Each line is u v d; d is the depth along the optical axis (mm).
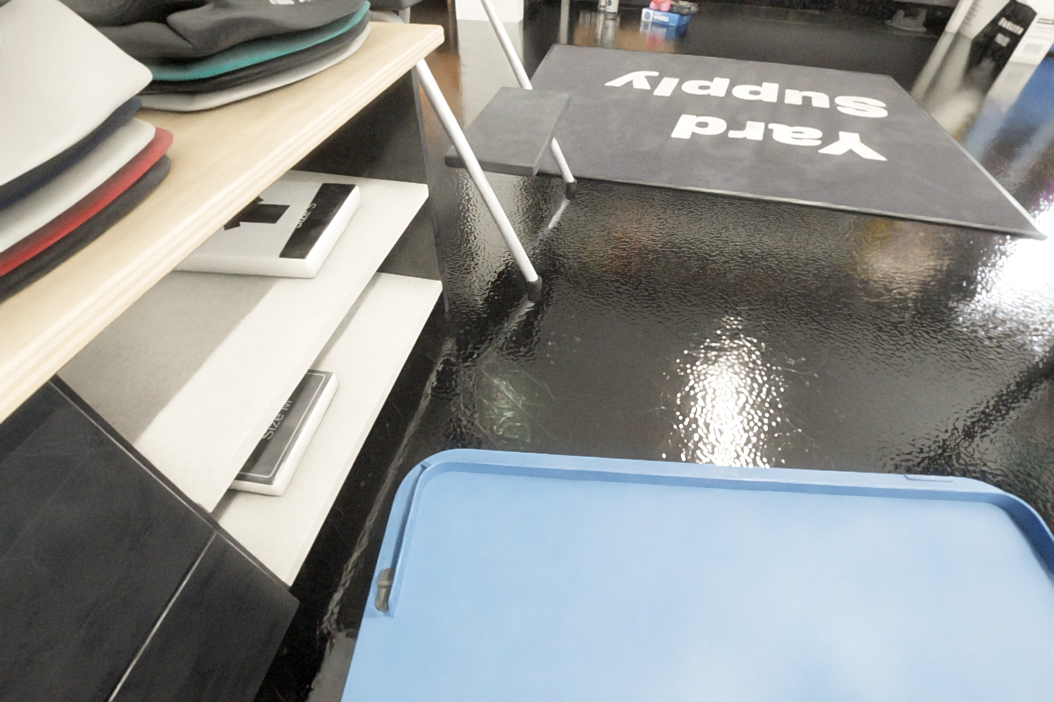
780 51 2084
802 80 1786
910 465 659
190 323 475
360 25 470
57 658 234
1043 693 216
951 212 1129
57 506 226
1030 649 229
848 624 239
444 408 719
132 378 425
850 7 2656
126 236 241
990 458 667
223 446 378
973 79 1905
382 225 601
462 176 1221
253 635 402
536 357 793
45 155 197
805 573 257
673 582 253
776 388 753
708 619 241
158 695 305
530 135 844
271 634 429
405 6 625
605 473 287
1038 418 716
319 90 389
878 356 804
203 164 297
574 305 883
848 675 223
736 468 301
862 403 734
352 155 667
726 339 827
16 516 208
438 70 1810
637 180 1203
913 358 802
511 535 270
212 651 353
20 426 205
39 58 210
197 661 338
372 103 606
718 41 2170
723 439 687
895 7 2608
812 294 915
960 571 257
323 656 494
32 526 215
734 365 786
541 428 697
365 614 241
